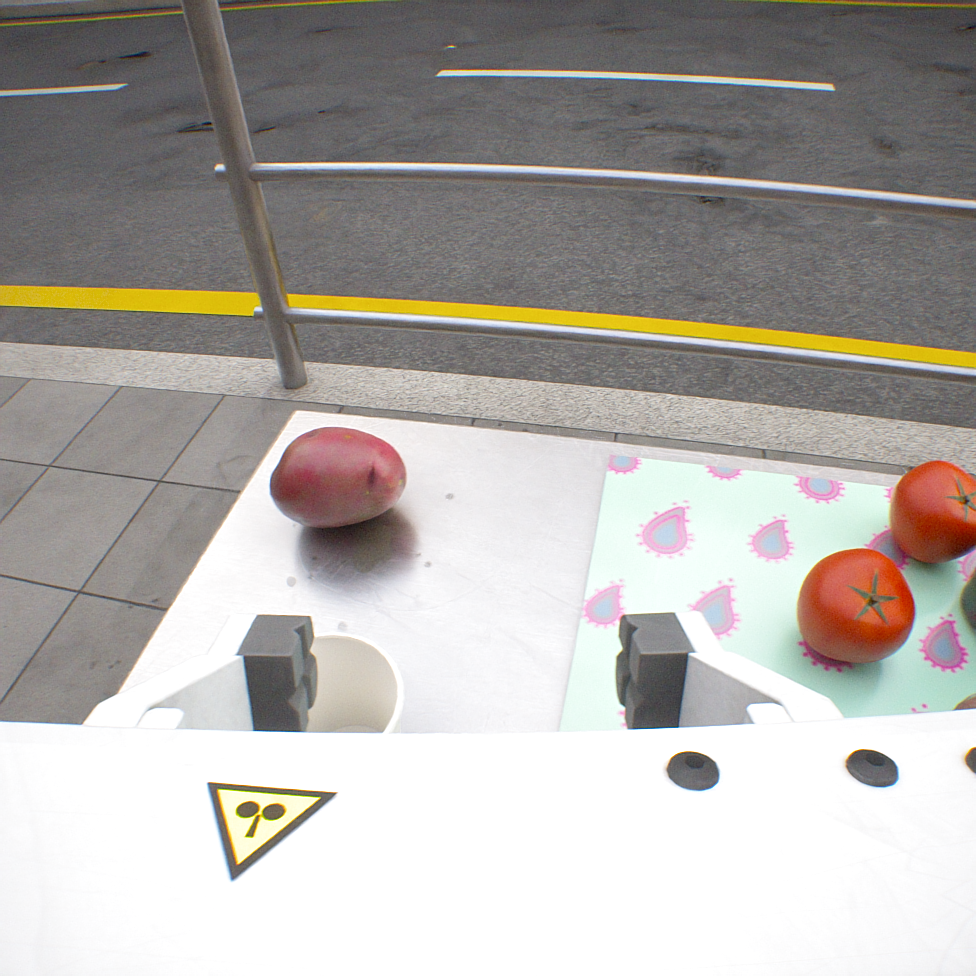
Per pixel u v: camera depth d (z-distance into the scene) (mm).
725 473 526
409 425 589
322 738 86
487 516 513
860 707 387
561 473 540
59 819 70
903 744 83
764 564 464
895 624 372
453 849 70
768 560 466
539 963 58
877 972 56
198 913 61
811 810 74
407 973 57
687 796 76
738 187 1188
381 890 65
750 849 69
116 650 1199
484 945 59
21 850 66
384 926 61
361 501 473
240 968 56
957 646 410
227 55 1226
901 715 90
